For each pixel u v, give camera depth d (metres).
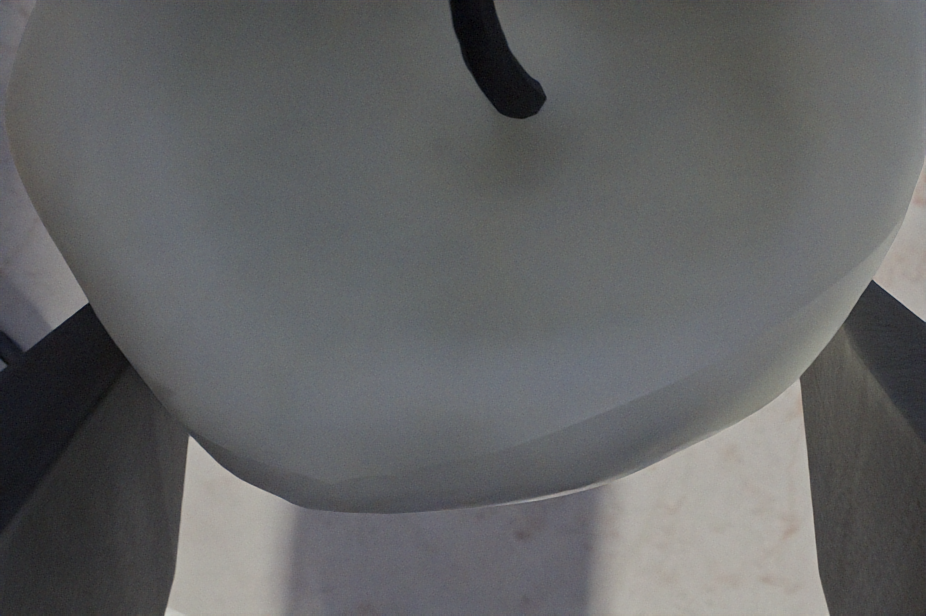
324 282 0.093
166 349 0.091
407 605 0.440
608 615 0.441
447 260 0.096
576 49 0.096
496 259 0.097
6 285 0.425
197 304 0.090
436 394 0.092
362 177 0.095
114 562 0.108
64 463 0.098
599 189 0.097
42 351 0.108
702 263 0.095
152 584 0.116
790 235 0.094
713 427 0.096
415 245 0.096
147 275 0.090
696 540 0.438
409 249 0.096
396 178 0.096
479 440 0.093
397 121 0.096
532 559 0.438
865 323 0.114
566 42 0.095
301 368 0.092
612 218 0.097
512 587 0.439
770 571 0.440
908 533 0.104
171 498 0.119
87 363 0.107
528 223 0.097
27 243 0.424
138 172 0.089
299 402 0.091
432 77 0.095
